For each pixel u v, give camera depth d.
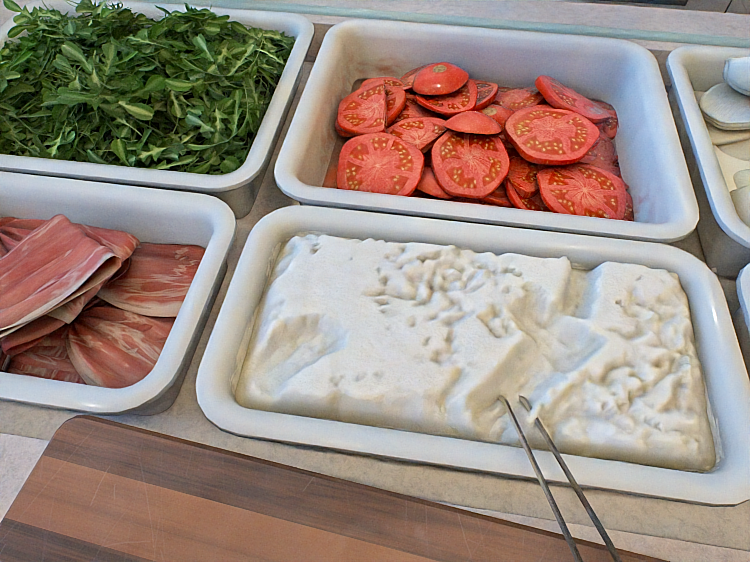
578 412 0.302
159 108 0.459
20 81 0.486
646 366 0.310
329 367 0.309
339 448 0.284
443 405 0.305
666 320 0.334
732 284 0.423
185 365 0.358
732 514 0.322
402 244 0.366
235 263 0.437
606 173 0.449
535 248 0.367
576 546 0.238
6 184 0.403
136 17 0.544
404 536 0.240
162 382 0.305
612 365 0.314
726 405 0.300
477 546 0.238
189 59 0.483
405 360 0.312
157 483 0.254
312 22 0.570
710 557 0.266
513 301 0.337
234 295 0.340
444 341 0.320
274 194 0.484
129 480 0.255
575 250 0.364
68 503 0.249
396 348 0.316
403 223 0.376
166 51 0.477
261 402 0.310
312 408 0.303
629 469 0.276
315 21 0.570
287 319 0.329
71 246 0.362
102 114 0.450
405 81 0.541
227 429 0.290
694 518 0.321
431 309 0.333
